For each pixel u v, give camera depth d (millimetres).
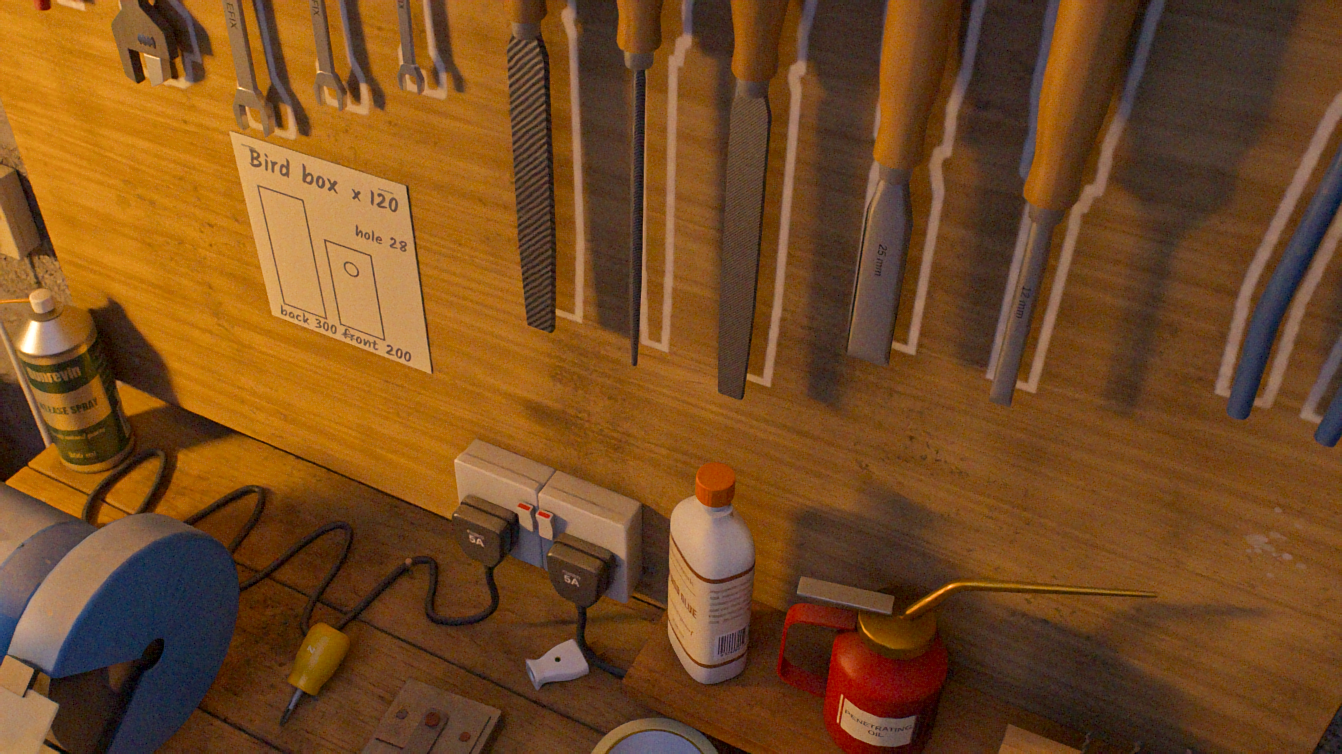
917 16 586
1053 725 870
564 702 1010
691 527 827
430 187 860
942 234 692
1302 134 573
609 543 947
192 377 1149
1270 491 688
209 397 1155
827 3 645
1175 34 574
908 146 631
